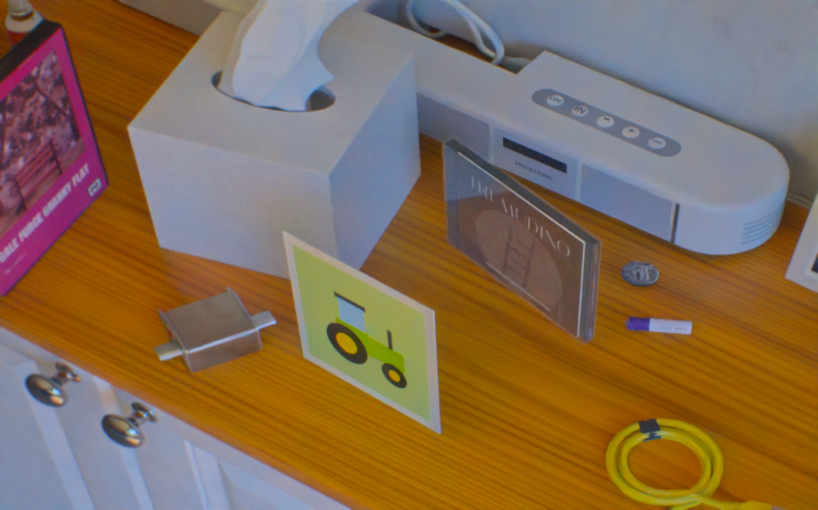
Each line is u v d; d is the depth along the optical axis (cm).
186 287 129.6
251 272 130.6
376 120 123.0
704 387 123.7
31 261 130.3
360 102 122.3
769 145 130.4
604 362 125.2
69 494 158.0
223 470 133.4
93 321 127.5
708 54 129.5
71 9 150.0
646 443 120.6
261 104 121.9
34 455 154.8
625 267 130.6
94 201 135.3
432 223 133.9
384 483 118.4
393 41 137.6
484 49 140.5
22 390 143.3
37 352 134.5
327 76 122.2
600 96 133.6
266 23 116.0
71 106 126.8
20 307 128.3
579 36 135.9
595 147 130.1
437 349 125.9
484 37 142.4
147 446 137.0
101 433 140.5
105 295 129.1
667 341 126.4
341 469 119.1
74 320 127.6
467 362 125.1
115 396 134.4
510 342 126.3
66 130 127.5
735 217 126.8
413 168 134.9
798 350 125.9
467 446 120.4
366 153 123.4
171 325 123.6
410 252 132.0
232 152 119.2
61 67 123.6
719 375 124.4
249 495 133.2
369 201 127.6
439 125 136.5
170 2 144.6
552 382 124.0
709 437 119.7
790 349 126.0
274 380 124.0
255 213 124.3
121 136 140.0
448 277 130.4
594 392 123.4
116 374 124.4
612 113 132.4
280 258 128.1
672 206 127.9
